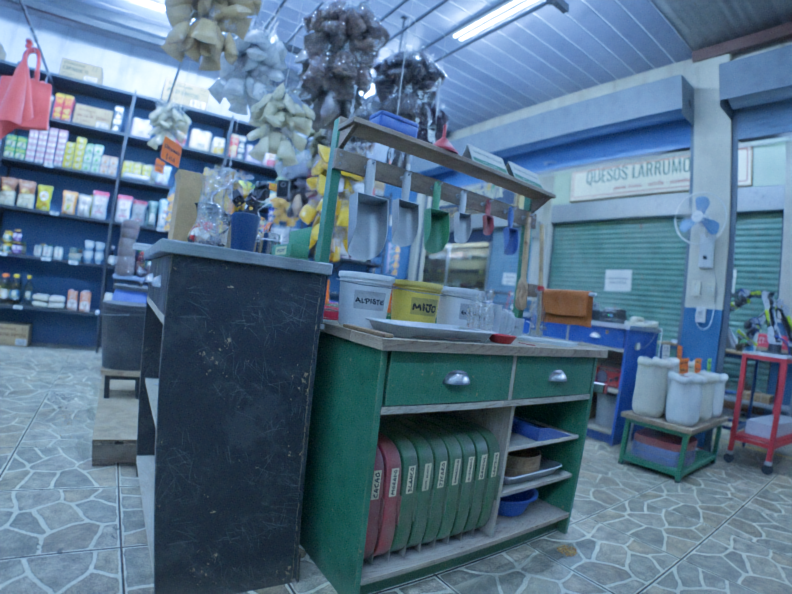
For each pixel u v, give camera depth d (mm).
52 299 3659
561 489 1718
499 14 3237
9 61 3526
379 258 6149
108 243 3899
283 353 1148
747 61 2668
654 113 3281
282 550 1171
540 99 4663
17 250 3453
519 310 2024
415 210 1572
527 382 1440
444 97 4973
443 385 1231
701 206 2987
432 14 3413
